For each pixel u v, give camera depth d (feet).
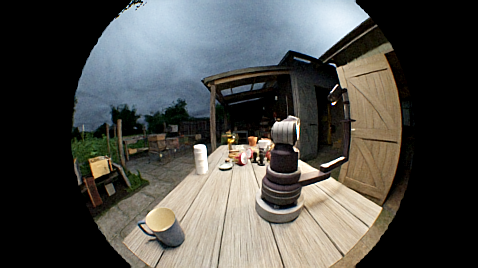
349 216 0.363
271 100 15.161
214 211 0.852
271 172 0.822
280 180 0.738
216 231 0.586
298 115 8.569
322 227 0.436
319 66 7.487
